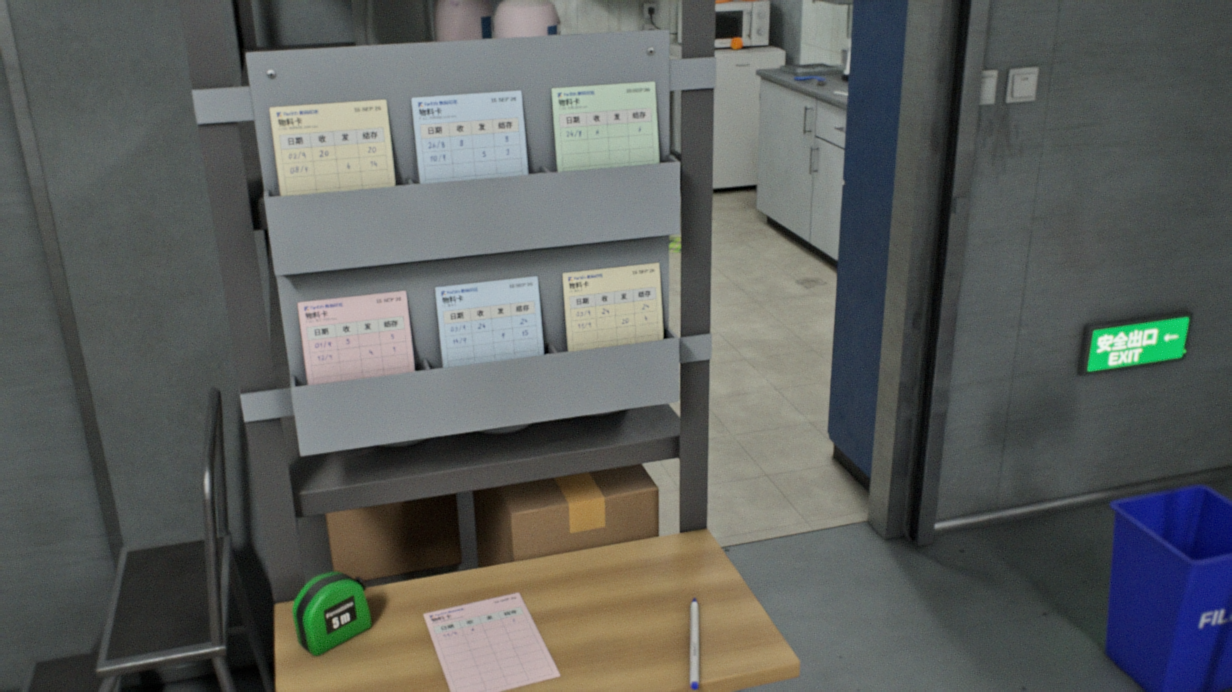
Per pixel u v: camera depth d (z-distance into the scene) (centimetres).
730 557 319.3
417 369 114.9
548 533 132.5
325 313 109.7
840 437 363.3
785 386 425.5
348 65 102.1
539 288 115.5
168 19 218.4
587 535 134.3
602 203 110.5
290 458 125.6
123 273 233.4
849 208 337.9
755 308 503.3
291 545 118.7
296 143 102.7
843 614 293.5
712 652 111.5
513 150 108.4
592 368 116.8
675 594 120.7
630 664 110.0
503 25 118.5
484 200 107.0
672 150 122.7
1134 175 305.1
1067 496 341.5
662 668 109.4
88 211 227.1
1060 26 281.7
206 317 241.7
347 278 109.3
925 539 322.6
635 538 136.7
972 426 320.9
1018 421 325.1
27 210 228.9
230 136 102.0
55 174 222.8
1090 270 312.6
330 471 122.7
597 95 109.6
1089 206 304.5
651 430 130.5
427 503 160.7
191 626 214.8
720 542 326.0
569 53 107.5
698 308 122.3
